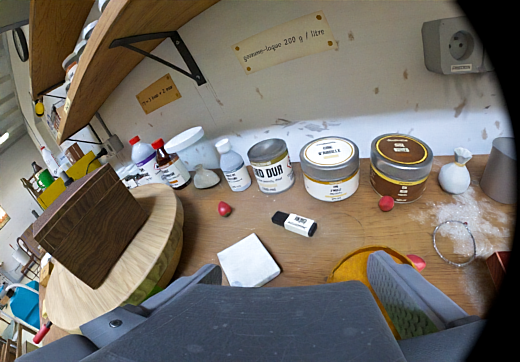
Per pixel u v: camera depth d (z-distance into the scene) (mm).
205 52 312
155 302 76
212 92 377
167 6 176
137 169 589
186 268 274
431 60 75
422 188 120
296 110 304
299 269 185
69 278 266
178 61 356
